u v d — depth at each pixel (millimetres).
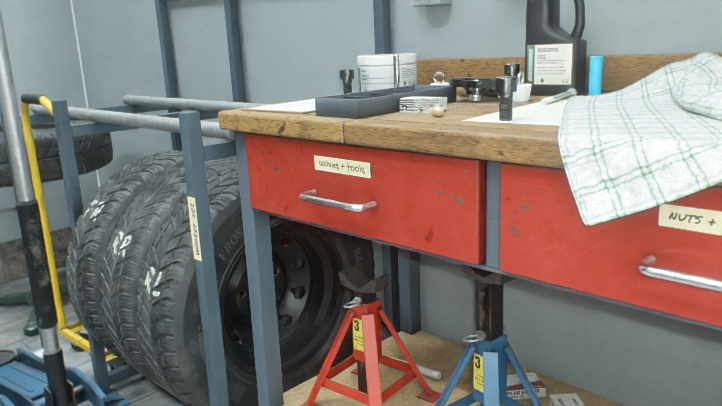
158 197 1522
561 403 1255
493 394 1096
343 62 1727
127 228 1516
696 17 1105
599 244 741
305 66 1839
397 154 935
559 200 765
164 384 1444
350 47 1697
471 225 865
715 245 653
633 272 719
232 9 1972
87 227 1625
